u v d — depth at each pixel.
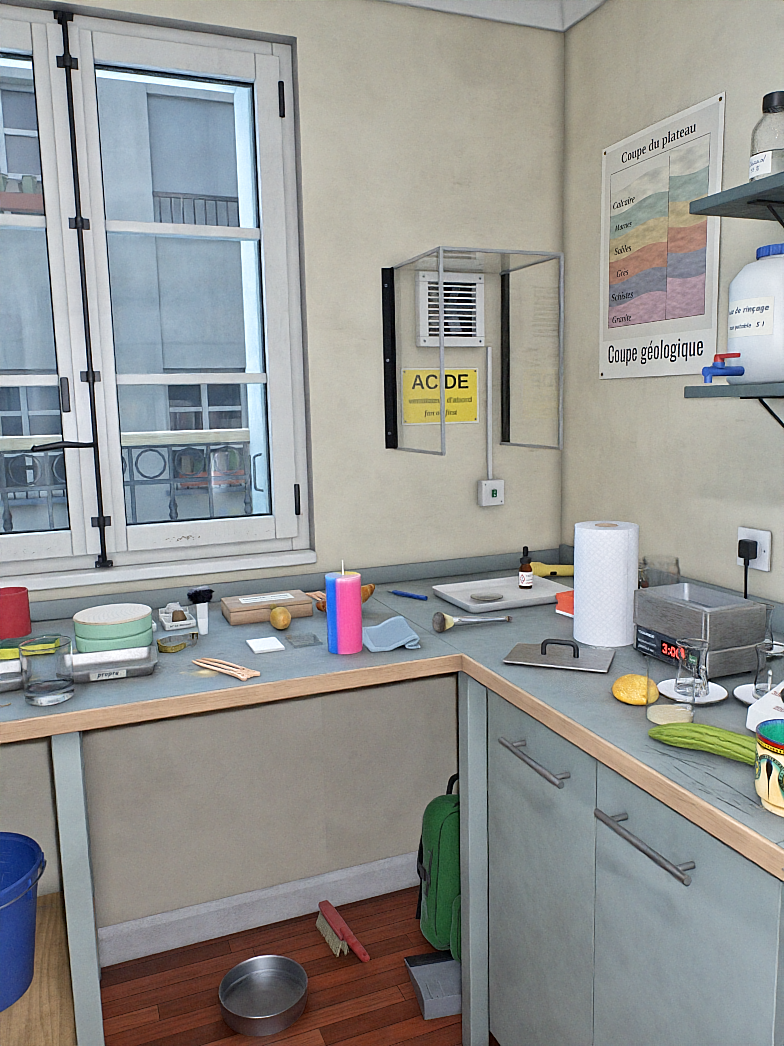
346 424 2.111
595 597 1.583
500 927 1.592
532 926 1.473
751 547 1.689
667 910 1.118
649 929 1.158
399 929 2.156
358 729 2.232
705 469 1.836
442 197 2.132
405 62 2.051
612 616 1.579
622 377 2.076
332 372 2.080
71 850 1.362
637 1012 1.198
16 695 1.394
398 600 1.998
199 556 2.056
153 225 1.917
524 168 2.209
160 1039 1.799
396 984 1.953
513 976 1.556
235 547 2.088
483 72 2.131
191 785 2.076
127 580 1.943
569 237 2.251
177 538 2.009
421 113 2.083
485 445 2.270
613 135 2.046
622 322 2.061
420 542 2.232
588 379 2.218
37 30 1.763
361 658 1.553
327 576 1.579
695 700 1.282
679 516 1.926
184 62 1.880
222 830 2.122
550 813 1.386
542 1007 1.460
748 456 1.717
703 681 1.273
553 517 2.383
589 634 1.601
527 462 2.327
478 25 2.110
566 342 2.301
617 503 2.140
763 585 1.705
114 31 1.838
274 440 2.069
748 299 1.442
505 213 2.205
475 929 1.690
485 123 2.151
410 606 1.937
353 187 2.041
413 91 2.068
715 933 1.033
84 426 1.886
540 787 1.410
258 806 2.151
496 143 2.170
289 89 1.997
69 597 1.910
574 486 2.316
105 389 1.904
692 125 1.791
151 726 2.019
